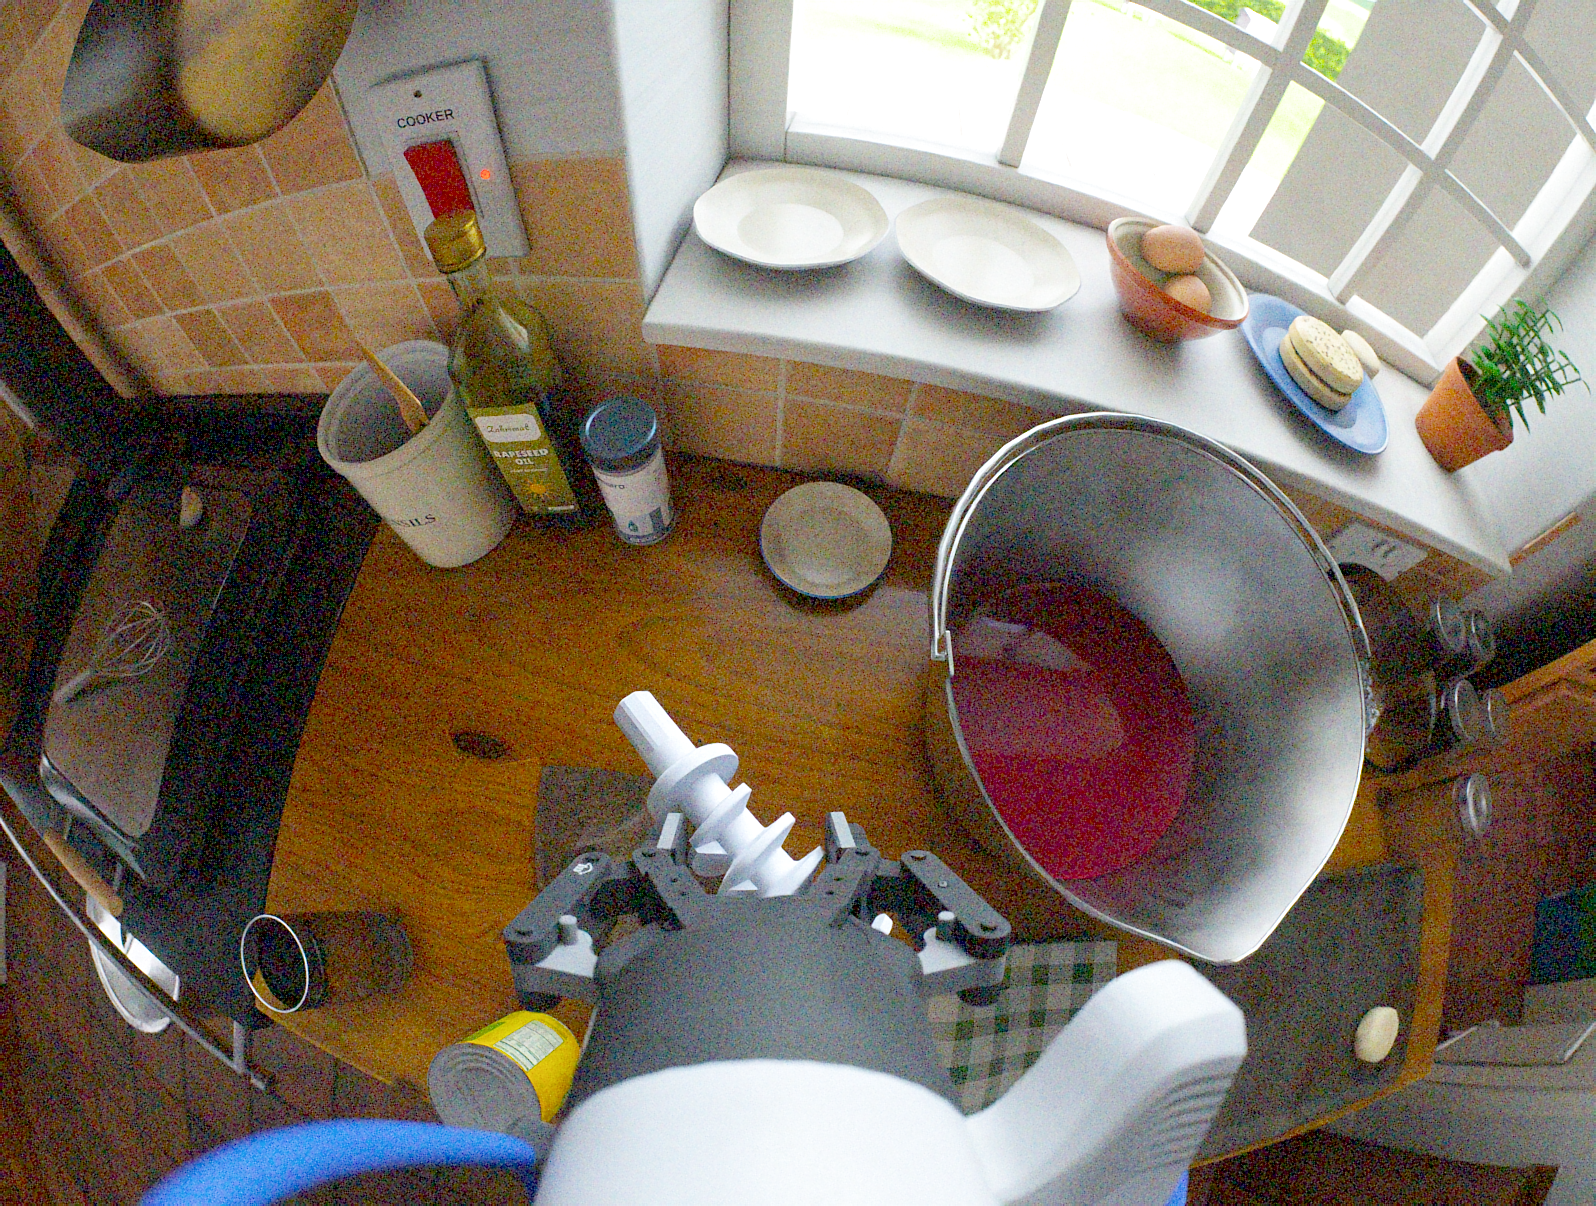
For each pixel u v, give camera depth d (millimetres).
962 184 489
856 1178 52
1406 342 471
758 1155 54
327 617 463
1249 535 379
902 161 478
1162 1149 59
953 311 413
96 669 327
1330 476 392
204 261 324
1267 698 385
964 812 368
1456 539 391
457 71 216
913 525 538
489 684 455
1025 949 388
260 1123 774
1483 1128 389
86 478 456
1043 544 454
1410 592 514
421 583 484
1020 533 427
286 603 464
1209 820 385
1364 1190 514
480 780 424
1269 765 362
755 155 492
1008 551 440
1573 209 173
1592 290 202
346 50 195
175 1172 556
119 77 56
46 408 307
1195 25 283
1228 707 423
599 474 423
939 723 346
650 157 324
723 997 88
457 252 264
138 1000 535
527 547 505
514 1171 69
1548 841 1254
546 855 403
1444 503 408
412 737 431
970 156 469
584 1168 55
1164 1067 59
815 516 528
